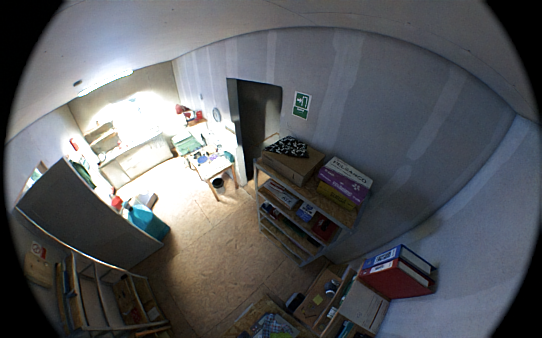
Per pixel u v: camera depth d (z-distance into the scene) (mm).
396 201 780
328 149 1010
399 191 737
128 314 651
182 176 2967
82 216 633
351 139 839
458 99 278
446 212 463
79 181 565
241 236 2120
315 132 1014
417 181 617
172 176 2940
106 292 643
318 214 1175
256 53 949
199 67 1664
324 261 1872
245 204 2576
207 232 2102
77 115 1173
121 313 613
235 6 335
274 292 1538
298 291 1554
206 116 2354
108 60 448
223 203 2551
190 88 2289
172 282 1421
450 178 443
